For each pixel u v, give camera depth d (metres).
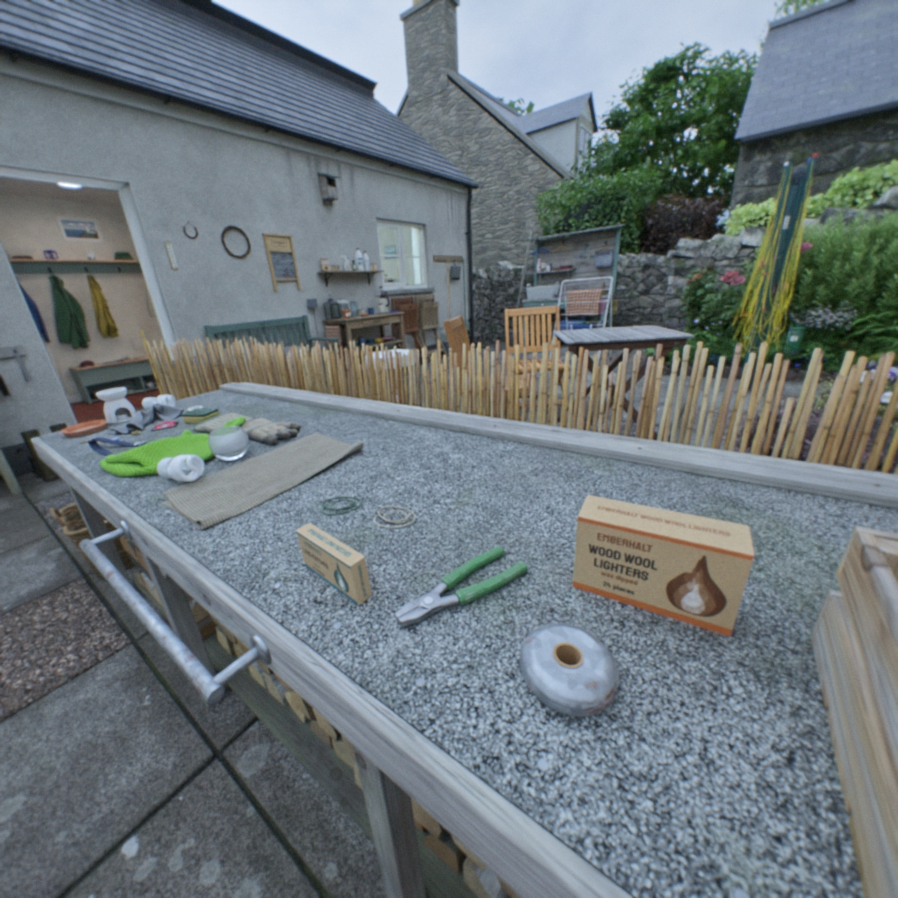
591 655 0.345
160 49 3.584
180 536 0.637
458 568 0.486
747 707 0.320
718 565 0.361
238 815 0.847
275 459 0.895
